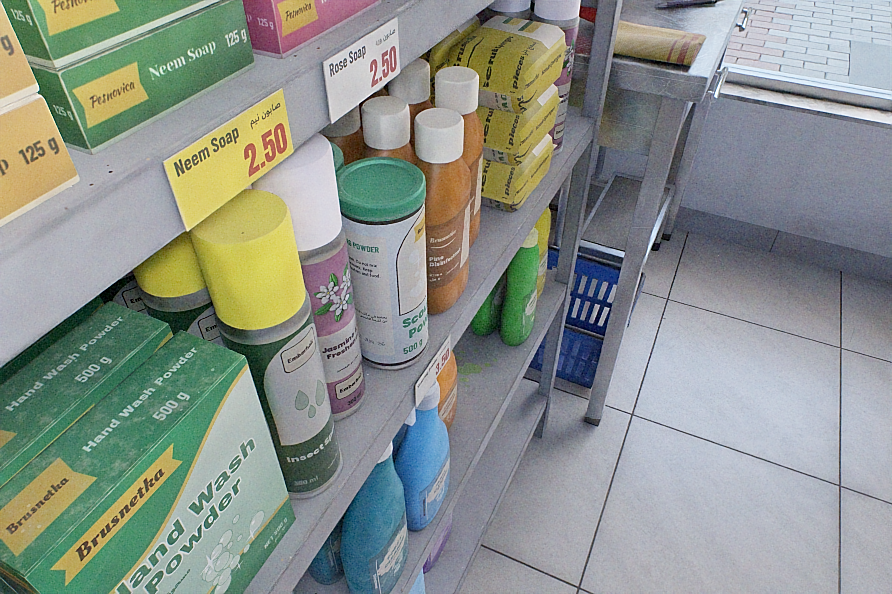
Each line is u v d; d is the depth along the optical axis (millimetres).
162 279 363
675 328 1720
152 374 330
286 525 445
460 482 841
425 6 372
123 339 348
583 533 1283
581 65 956
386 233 463
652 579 1214
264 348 361
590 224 1683
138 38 230
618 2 818
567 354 1500
